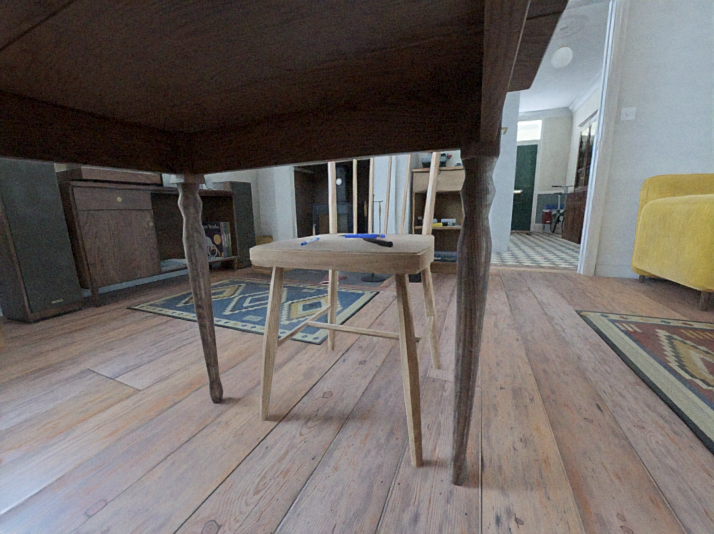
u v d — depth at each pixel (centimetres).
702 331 114.8
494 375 89.4
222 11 25.5
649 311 140.8
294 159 54.5
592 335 115.6
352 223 249.0
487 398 78.5
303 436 66.2
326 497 51.5
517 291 180.9
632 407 72.6
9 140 39.9
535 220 668.3
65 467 57.3
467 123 39.6
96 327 132.2
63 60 32.2
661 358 94.9
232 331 126.6
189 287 204.1
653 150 191.7
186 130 62.2
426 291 86.4
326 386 85.7
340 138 50.1
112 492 52.1
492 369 92.9
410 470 56.8
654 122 188.5
